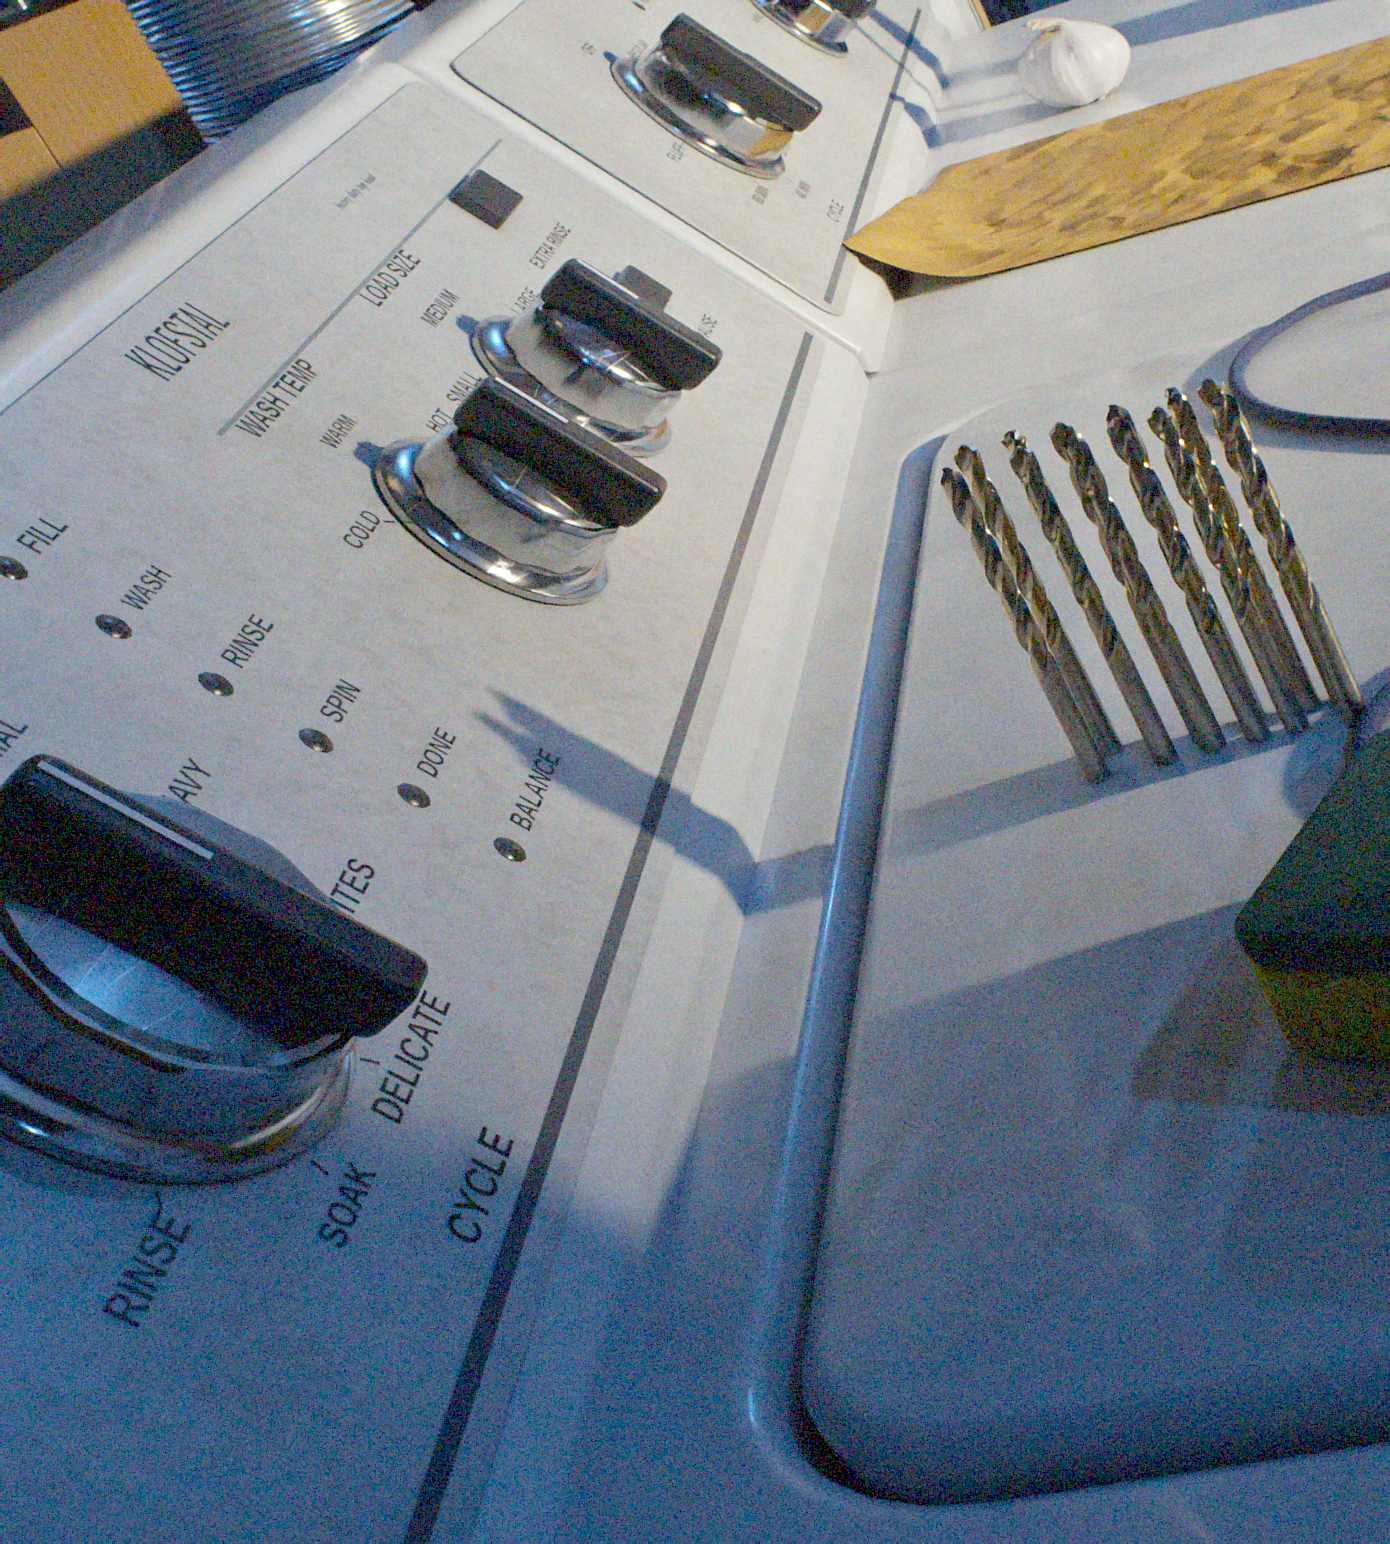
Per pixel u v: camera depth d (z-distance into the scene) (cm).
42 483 45.9
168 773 41.2
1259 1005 39.8
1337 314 70.2
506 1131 39.1
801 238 89.1
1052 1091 39.8
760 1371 37.0
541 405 53.8
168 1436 30.6
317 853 42.0
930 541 65.5
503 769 47.7
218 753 42.5
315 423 54.4
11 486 45.2
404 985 34.9
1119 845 46.4
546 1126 39.8
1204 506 45.1
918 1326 35.7
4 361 49.2
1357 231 79.2
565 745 49.8
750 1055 45.0
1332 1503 30.1
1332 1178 35.2
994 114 117.8
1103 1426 32.8
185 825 36.9
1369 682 48.7
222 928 34.4
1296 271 76.3
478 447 53.4
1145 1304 34.3
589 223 75.9
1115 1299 34.6
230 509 49.3
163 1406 30.9
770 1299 38.5
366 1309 34.3
